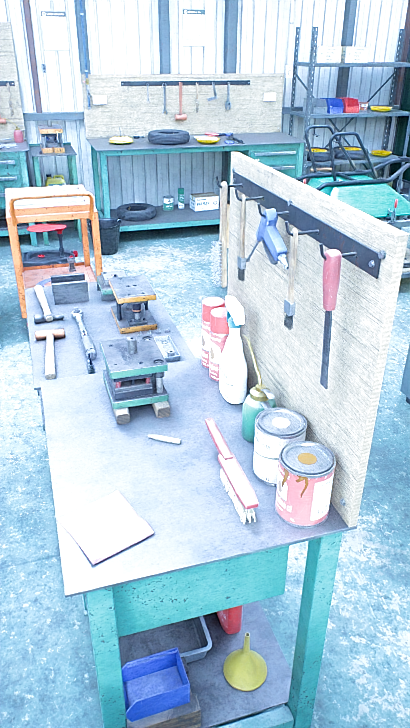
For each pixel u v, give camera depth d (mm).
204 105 5727
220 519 1150
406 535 2279
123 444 1359
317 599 1271
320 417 1186
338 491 1154
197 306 4214
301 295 1193
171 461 1306
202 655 1614
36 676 1762
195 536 1110
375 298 934
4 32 4963
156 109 5612
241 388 1488
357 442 1054
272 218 1167
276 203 1238
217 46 5626
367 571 2122
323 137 6384
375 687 1742
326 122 6303
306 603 1304
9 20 5051
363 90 6261
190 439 1379
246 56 5746
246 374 1481
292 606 1988
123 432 1401
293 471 1079
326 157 5957
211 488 1229
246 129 5958
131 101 5512
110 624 1109
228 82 5642
